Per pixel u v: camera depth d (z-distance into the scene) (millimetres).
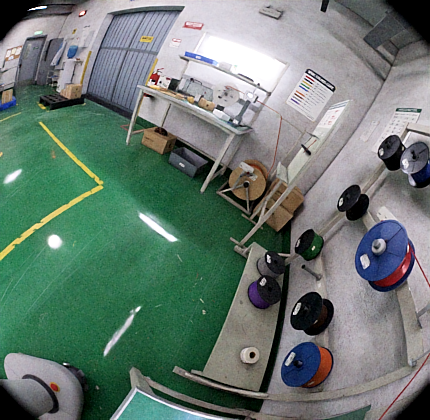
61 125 1581
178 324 861
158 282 1001
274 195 1899
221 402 556
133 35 1808
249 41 1369
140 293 894
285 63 1349
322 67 1237
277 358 764
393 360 173
